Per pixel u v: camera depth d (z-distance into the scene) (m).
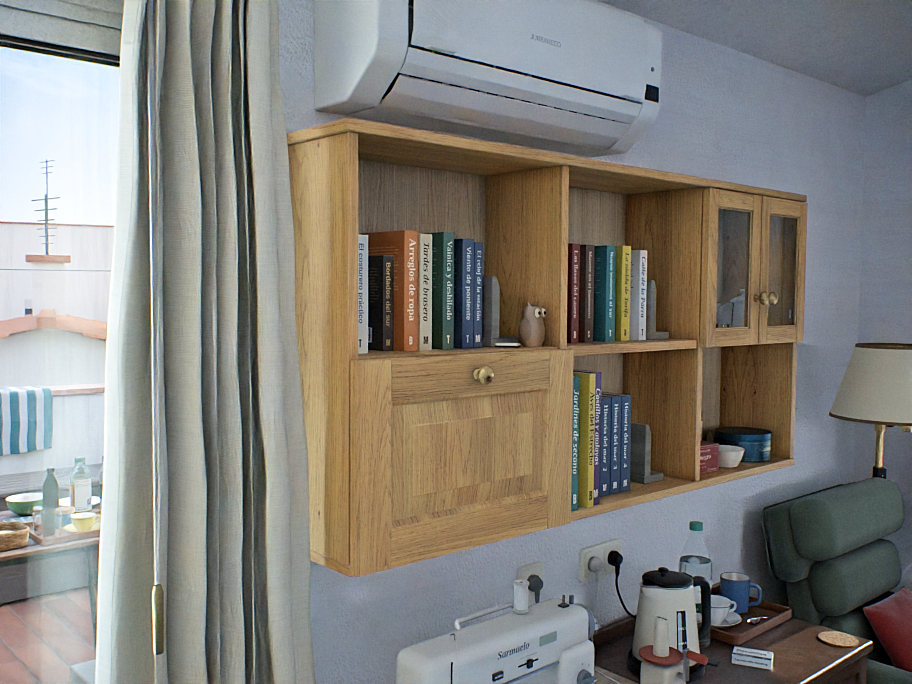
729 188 2.108
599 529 2.223
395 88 1.546
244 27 1.389
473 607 1.940
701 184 2.028
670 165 2.351
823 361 2.994
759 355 2.455
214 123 1.339
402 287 1.576
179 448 1.309
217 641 1.337
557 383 1.716
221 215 1.334
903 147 3.024
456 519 1.554
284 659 1.401
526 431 1.665
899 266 3.047
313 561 1.506
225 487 1.359
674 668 1.802
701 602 2.127
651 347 1.956
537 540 2.070
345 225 1.400
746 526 2.706
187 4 1.252
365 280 1.510
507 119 1.755
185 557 1.310
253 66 1.333
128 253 1.233
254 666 1.383
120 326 1.240
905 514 3.060
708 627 2.123
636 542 2.331
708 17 2.298
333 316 1.434
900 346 2.528
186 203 1.283
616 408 1.948
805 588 2.592
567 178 1.736
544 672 1.656
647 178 1.910
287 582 1.401
